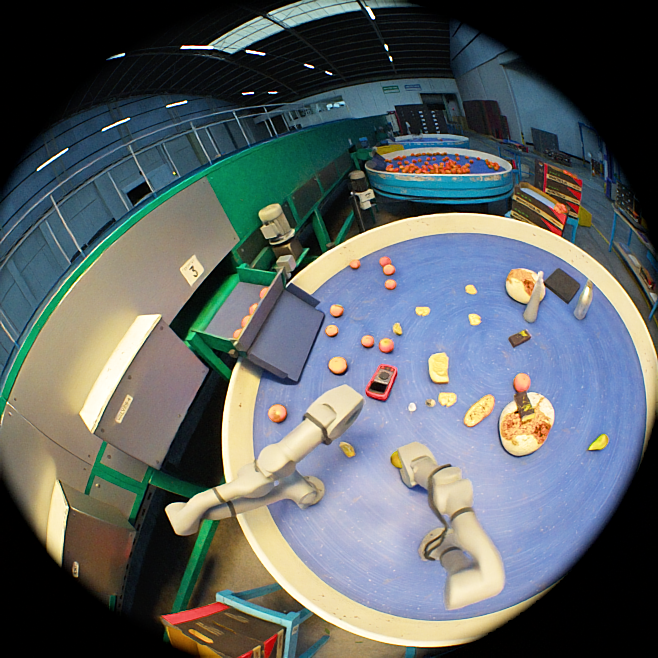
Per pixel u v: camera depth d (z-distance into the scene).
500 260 1.119
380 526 0.577
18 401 0.281
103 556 0.292
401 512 0.588
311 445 0.532
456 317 0.992
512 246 1.159
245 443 0.884
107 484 0.542
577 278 0.821
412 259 1.348
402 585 0.404
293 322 1.120
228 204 1.101
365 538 0.562
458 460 0.632
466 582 0.138
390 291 1.229
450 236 1.396
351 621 0.298
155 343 0.664
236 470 0.754
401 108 8.884
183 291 0.930
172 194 0.801
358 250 1.489
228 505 0.496
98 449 0.548
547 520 0.332
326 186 2.119
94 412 0.473
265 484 0.488
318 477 0.752
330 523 0.628
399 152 3.280
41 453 0.321
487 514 0.469
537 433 0.490
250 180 1.217
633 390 0.332
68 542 0.200
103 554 0.298
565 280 0.834
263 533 0.593
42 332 0.395
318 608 0.344
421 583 0.388
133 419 0.574
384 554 0.505
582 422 0.463
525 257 1.066
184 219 0.885
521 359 0.749
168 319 0.872
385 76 12.625
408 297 1.163
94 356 0.584
